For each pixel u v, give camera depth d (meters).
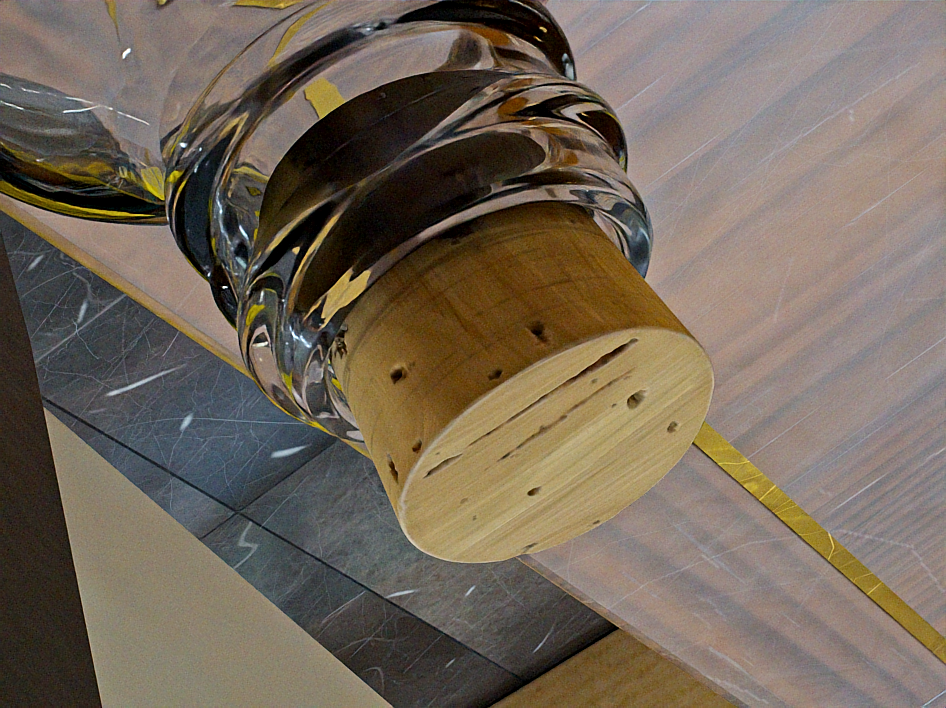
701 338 0.322
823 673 0.415
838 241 0.319
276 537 1.809
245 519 1.775
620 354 0.114
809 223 0.313
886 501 0.379
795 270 0.320
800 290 0.324
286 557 1.834
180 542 0.052
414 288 0.115
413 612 1.974
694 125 0.288
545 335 0.112
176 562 0.051
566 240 0.116
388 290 0.116
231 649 0.050
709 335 0.323
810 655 0.408
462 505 0.117
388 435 0.115
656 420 0.119
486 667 2.093
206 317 0.275
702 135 0.290
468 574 1.967
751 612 0.387
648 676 2.111
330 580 1.885
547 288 0.114
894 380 0.353
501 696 2.144
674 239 0.303
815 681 0.416
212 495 1.735
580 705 2.117
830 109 0.297
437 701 2.100
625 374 0.115
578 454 0.118
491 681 2.116
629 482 0.122
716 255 0.310
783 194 0.306
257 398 1.674
